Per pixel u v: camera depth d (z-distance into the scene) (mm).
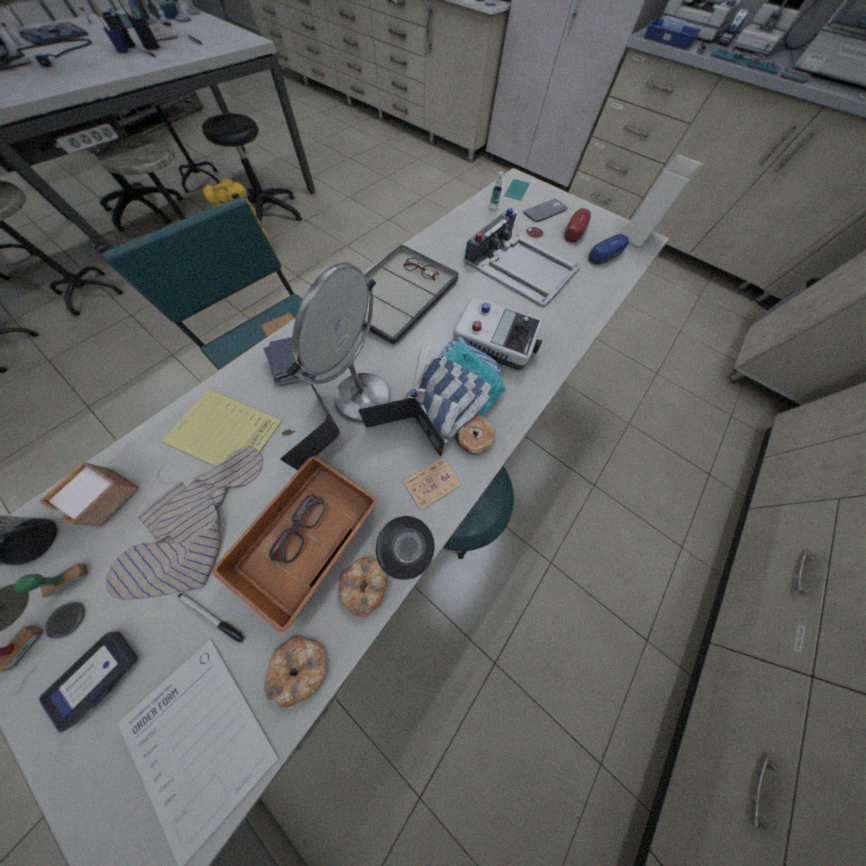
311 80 3267
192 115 2771
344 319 463
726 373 1726
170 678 444
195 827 381
